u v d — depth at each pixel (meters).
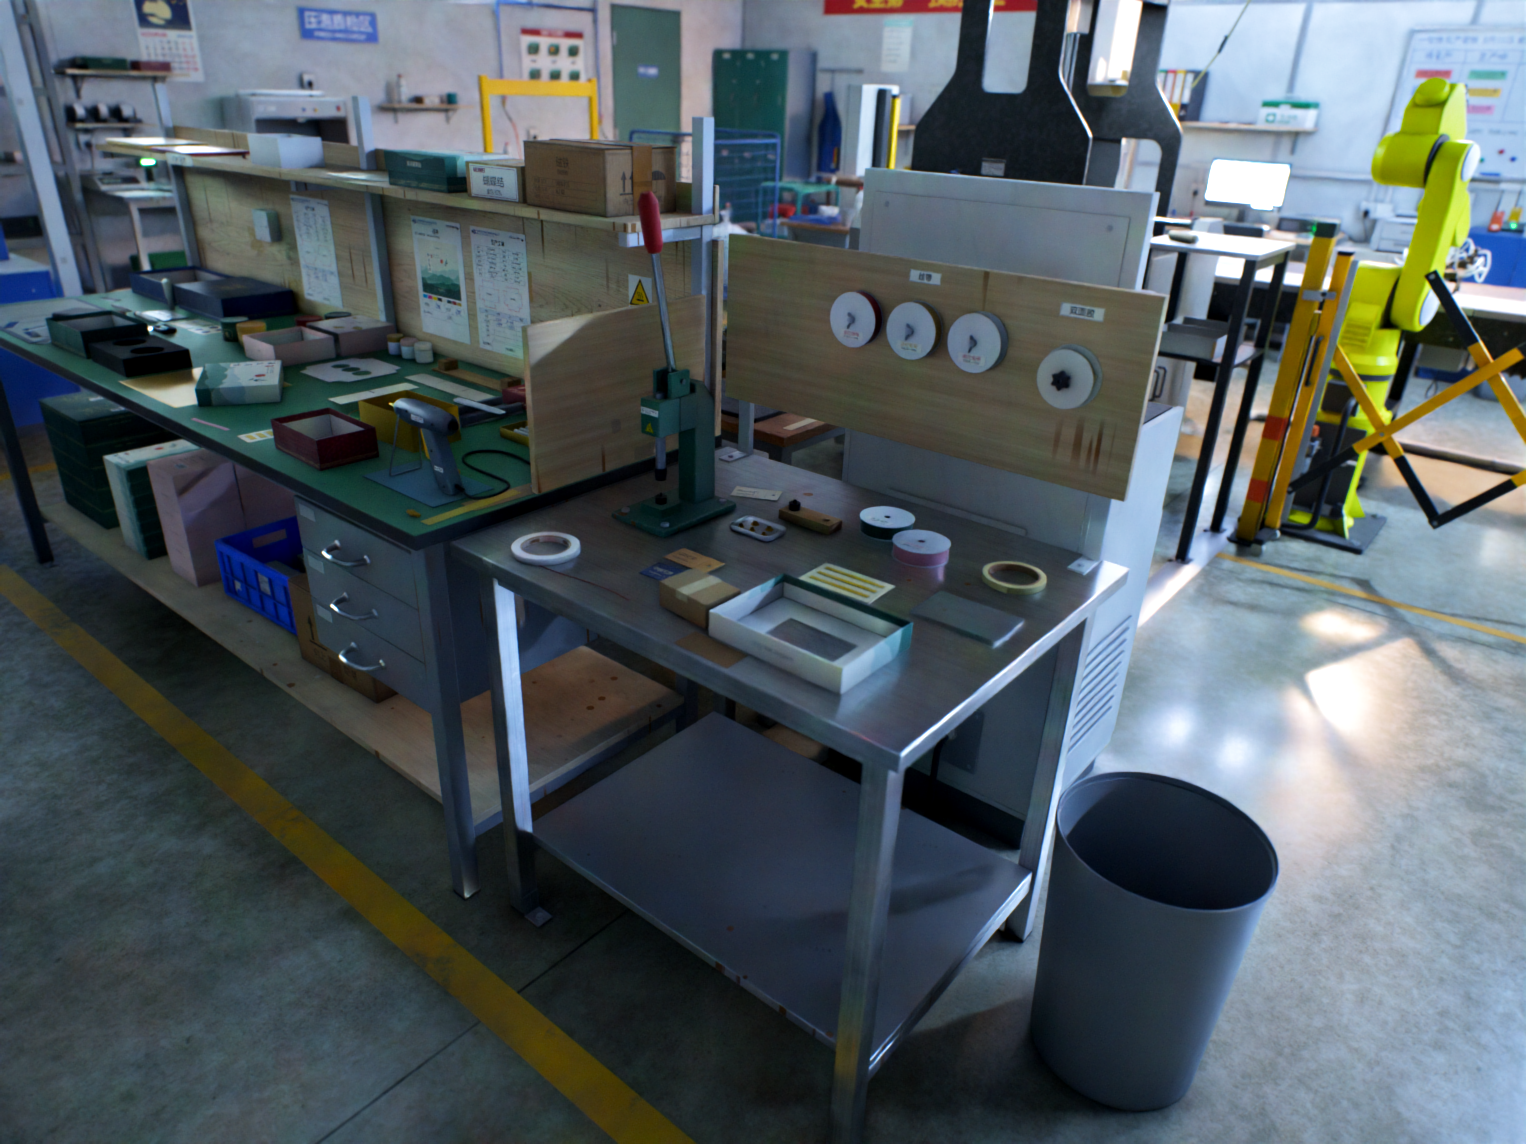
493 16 8.081
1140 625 3.204
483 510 1.756
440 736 1.882
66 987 1.823
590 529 1.746
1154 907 1.458
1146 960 1.509
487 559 1.626
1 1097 1.626
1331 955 1.987
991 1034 1.795
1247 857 1.637
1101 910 1.522
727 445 2.645
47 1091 1.638
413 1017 1.789
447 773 1.912
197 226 3.394
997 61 8.674
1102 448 1.603
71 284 4.280
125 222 6.548
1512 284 5.813
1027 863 1.918
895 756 1.190
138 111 6.420
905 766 1.203
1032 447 1.679
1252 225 6.771
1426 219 3.450
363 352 2.711
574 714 2.337
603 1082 1.684
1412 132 3.422
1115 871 1.813
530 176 1.970
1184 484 4.392
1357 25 6.244
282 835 2.203
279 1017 1.780
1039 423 1.658
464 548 1.661
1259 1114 1.670
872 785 1.271
